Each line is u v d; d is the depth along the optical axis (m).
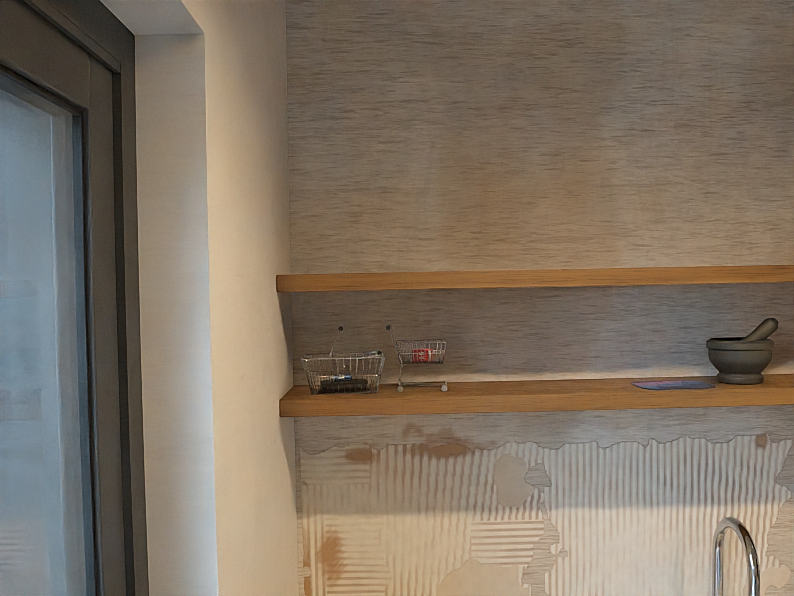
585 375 1.715
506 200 1.708
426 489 1.716
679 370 1.716
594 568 1.720
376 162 1.705
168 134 0.926
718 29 1.705
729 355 1.545
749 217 1.712
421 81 1.703
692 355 1.716
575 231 1.710
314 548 1.717
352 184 1.706
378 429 1.715
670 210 1.711
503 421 1.716
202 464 0.932
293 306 1.709
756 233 1.713
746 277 1.483
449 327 1.712
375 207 1.707
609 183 1.709
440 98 1.704
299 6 1.699
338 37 1.701
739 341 1.535
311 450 1.714
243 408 1.128
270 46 1.462
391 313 1.711
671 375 1.717
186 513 0.933
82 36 0.763
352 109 1.703
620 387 1.555
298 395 1.539
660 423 1.718
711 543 1.722
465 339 1.713
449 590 1.721
